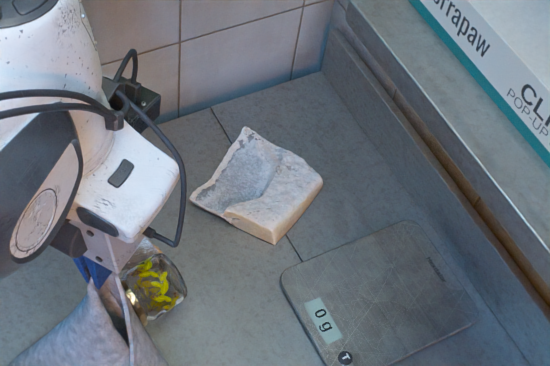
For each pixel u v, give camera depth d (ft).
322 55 4.297
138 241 2.129
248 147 3.788
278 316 3.368
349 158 3.898
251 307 3.380
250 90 4.230
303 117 4.022
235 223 3.580
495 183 1.879
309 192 3.659
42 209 1.461
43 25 1.381
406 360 3.310
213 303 3.373
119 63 3.606
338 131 3.991
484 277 3.451
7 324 3.228
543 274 1.823
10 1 1.374
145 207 1.767
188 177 3.737
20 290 3.320
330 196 3.755
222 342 3.275
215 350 3.252
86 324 2.542
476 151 1.929
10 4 1.370
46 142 1.426
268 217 3.519
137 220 1.754
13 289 3.319
